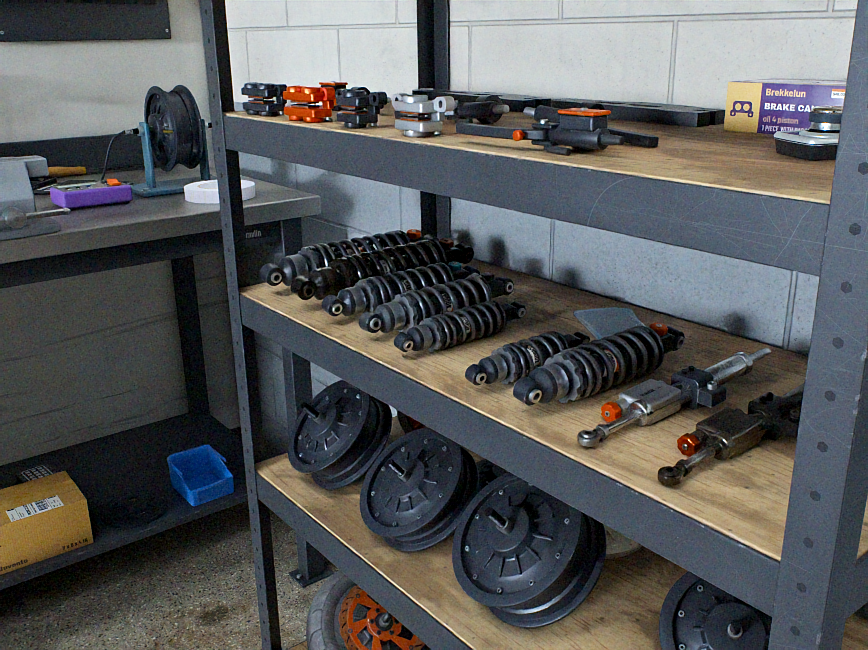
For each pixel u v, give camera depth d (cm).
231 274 131.0
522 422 86.4
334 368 111.7
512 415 88.0
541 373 87.1
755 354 95.6
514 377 93.8
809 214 55.7
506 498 107.5
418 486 116.8
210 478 201.7
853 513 59.6
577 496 79.4
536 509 103.4
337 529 124.4
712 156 74.6
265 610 150.2
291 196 169.9
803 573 61.5
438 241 144.6
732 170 67.1
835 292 55.2
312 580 197.5
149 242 155.2
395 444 125.9
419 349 103.1
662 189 64.5
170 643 178.4
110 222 148.5
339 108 123.1
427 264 130.5
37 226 139.5
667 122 99.6
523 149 80.8
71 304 214.7
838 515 58.4
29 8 191.1
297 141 106.8
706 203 61.7
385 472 124.3
